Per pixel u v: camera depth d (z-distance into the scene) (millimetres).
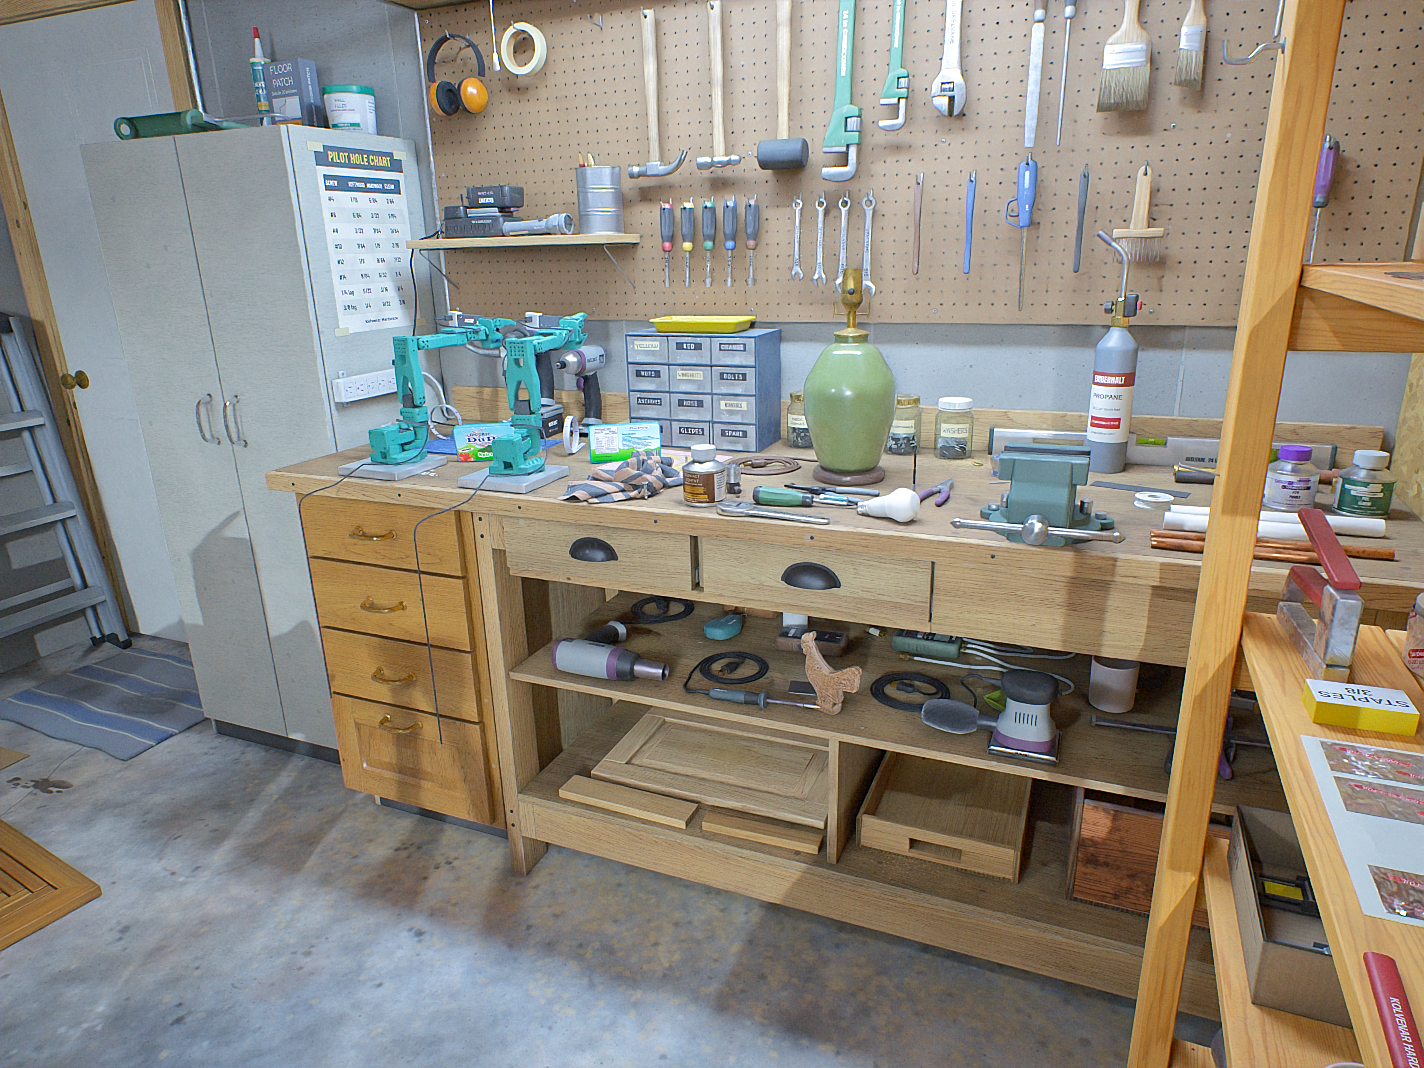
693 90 1953
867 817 1736
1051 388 1867
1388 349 885
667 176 2031
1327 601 856
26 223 2949
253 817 2271
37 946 1863
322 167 2027
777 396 2049
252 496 2286
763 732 2146
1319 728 791
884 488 1665
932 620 1475
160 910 1956
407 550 1875
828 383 1630
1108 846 1549
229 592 2430
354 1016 1671
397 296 2278
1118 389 1677
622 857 1898
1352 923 569
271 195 1984
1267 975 866
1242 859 992
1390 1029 485
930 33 1743
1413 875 607
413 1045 1607
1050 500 1210
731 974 1745
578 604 2225
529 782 2008
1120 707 1651
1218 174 1628
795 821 1837
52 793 2396
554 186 2146
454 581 1849
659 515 1562
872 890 1675
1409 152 1516
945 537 1386
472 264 2298
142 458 3072
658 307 2132
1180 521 1374
